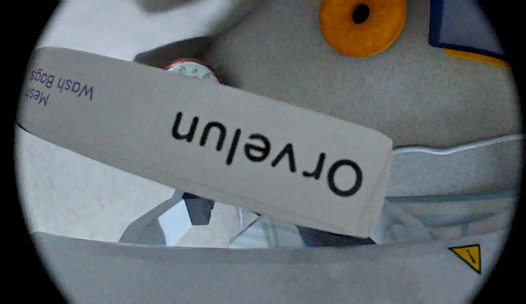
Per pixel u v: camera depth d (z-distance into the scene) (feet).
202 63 1.185
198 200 0.322
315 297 0.172
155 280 0.184
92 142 0.210
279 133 0.209
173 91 0.213
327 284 0.181
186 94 0.213
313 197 0.203
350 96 0.923
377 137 0.207
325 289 0.177
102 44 0.944
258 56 1.160
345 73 0.910
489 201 0.496
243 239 1.216
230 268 0.196
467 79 0.655
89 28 0.789
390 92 0.823
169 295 0.173
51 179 0.886
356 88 0.899
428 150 0.773
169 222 0.304
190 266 0.197
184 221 0.330
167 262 0.200
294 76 1.061
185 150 0.208
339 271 0.190
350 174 0.204
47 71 0.218
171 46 1.225
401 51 0.760
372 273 0.186
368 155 0.206
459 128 0.707
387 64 0.802
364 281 0.181
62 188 0.917
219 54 1.334
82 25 0.749
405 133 0.827
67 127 0.212
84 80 0.216
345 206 0.202
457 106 0.695
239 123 0.210
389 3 0.635
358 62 0.866
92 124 0.212
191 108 0.212
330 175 0.205
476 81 0.639
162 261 0.200
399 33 0.709
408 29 0.726
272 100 0.212
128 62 0.217
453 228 0.564
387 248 0.210
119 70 0.216
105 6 0.706
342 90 0.937
